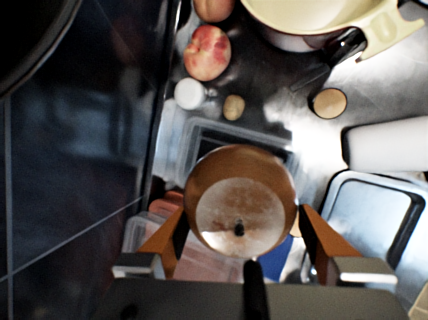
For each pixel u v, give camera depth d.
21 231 0.268
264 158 0.140
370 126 0.367
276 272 0.506
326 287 0.081
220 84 0.479
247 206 0.133
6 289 0.271
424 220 0.394
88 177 0.347
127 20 0.332
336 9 0.325
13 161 0.237
